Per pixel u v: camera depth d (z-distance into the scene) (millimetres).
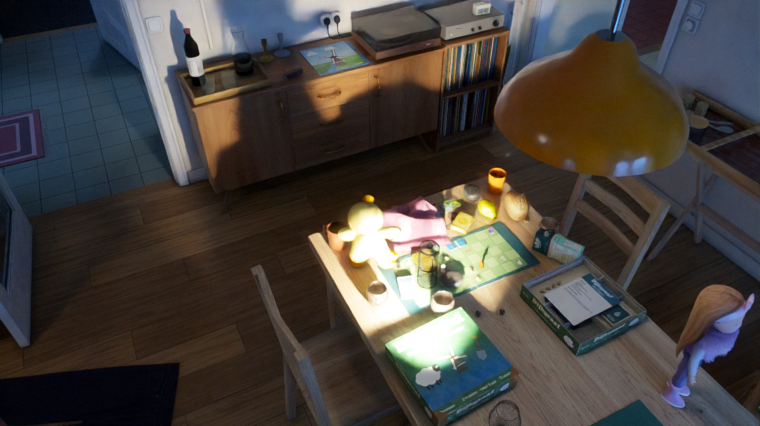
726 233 3183
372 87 3371
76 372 2687
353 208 2006
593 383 1790
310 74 3191
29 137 4114
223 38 3254
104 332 2861
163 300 3008
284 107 3186
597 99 1157
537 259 2178
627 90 1160
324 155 3519
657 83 1202
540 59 1328
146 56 3114
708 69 2986
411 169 3822
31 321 2915
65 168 3852
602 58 1160
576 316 1910
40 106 4431
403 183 3714
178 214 3505
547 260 2177
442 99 3697
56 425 2501
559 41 4447
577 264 2112
